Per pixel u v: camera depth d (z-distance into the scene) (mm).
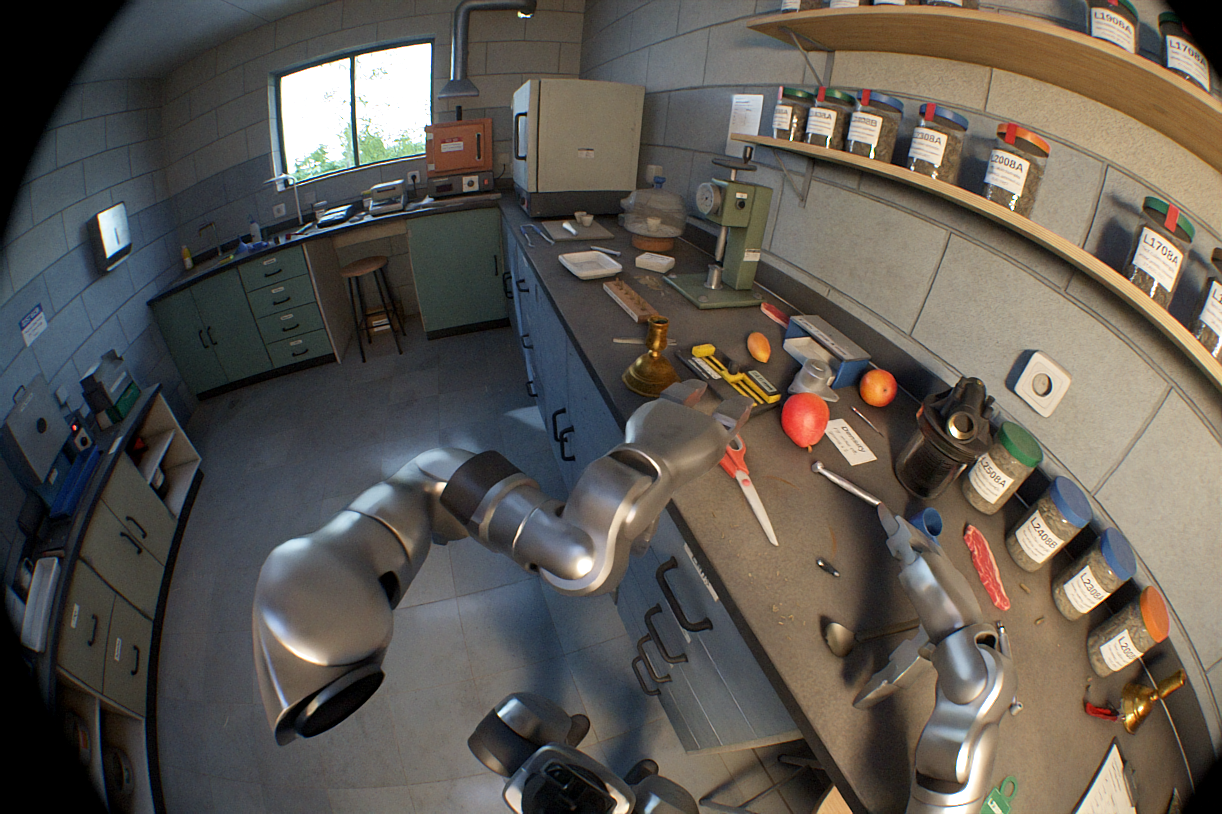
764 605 365
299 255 1565
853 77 584
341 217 1671
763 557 411
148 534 680
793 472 517
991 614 337
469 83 1650
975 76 351
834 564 405
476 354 2287
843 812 340
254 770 449
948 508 478
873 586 382
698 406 610
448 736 795
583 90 1191
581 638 1111
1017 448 398
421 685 897
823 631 341
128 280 795
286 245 1471
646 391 616
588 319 806
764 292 1045
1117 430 315
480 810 642
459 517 268
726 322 858
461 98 1841
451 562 1250
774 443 559
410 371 2100
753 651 347
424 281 2062
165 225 1056
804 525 448
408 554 201
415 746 744
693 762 828
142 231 830
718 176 1139
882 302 744
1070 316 372
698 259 1218
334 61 1303
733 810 574
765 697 382
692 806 343
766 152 918
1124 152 172
